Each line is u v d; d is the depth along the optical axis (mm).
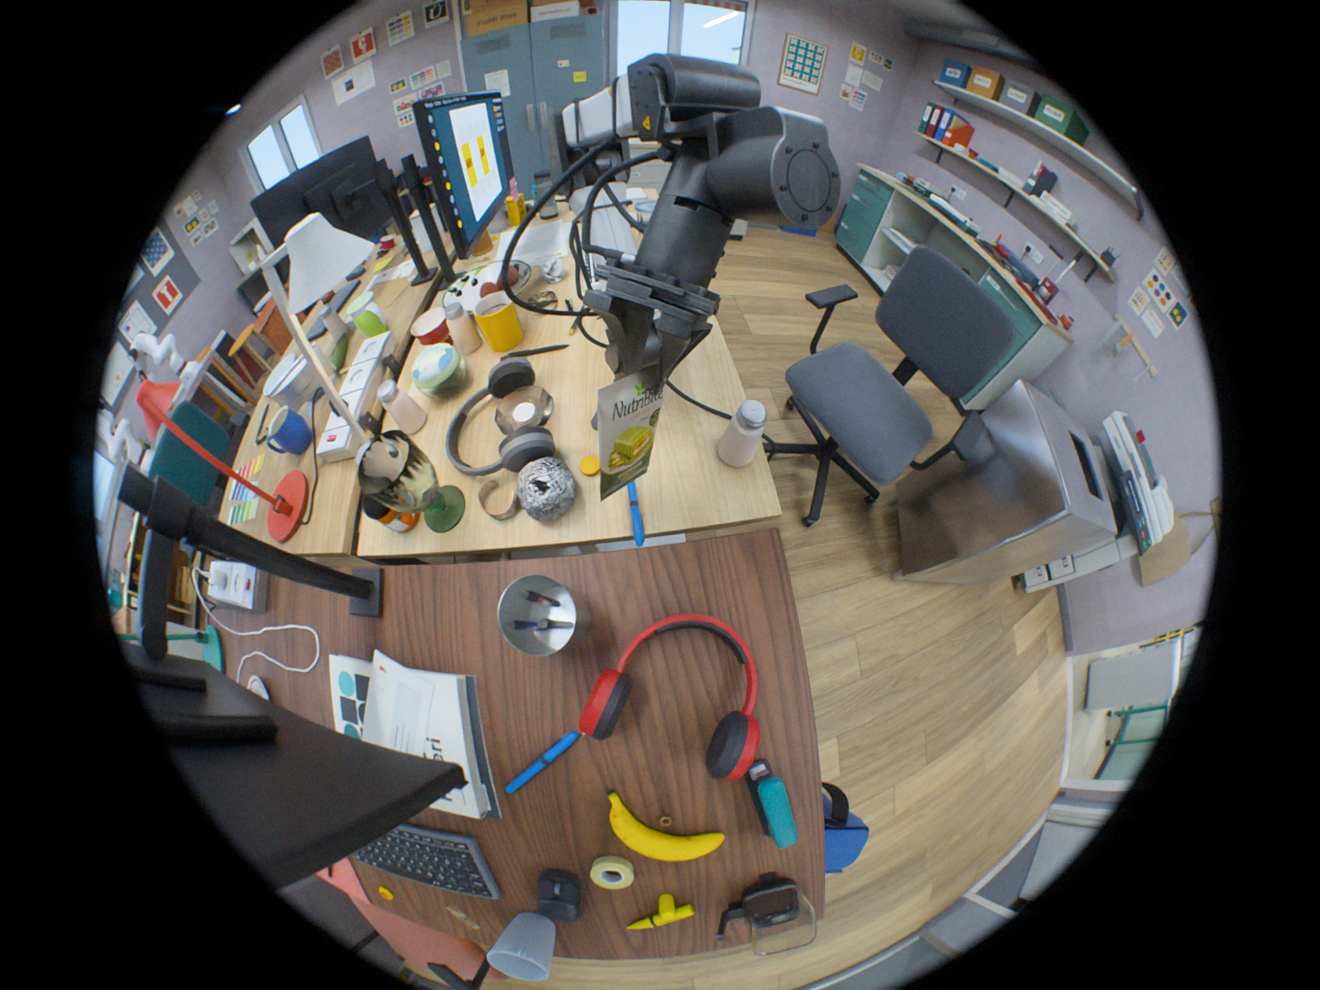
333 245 162
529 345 599
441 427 513
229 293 954
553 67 917
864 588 1116
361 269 768
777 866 224
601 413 287
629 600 394
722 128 114
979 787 624
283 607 323
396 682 293
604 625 380
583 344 601
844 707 919
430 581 385
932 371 840
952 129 797
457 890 158
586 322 630
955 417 1546
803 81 1186
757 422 407
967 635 1003
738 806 277
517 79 935
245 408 1425
